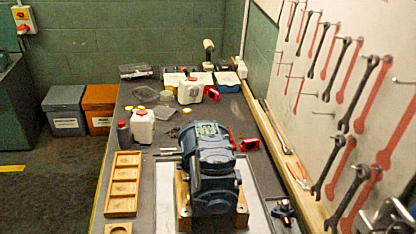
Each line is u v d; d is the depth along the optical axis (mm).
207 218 1307
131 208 1327
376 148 831
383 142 803
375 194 844
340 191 1017
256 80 1960
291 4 1326
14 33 2682
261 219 1311
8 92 2456
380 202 826
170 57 3026
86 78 3078
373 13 817
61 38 2804
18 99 2617
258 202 1384
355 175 931
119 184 1436
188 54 3025
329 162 982
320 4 1086
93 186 2494
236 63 2305
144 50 2954
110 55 2952
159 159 1565
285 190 1450
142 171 1525
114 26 2784
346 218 989
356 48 895
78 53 2908
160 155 1616
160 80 2273
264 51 1778
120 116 1903
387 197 741
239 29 2329
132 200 1362
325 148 1101
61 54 2898
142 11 2726
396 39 741
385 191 805
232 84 2113
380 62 799
